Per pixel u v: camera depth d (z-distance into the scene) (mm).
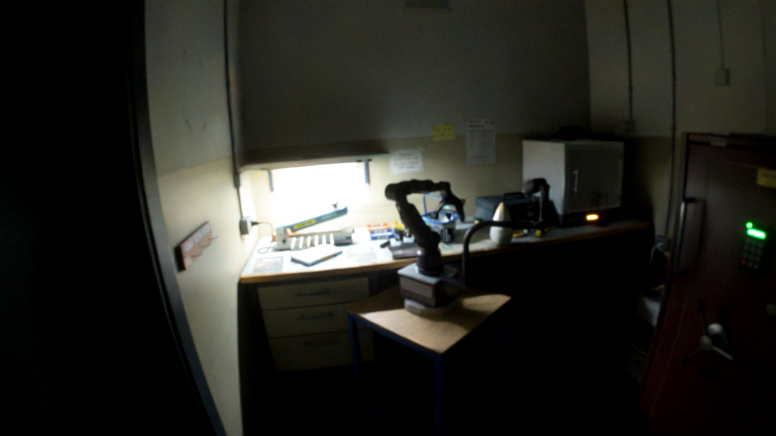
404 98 2182
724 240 926
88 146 707
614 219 2075
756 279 799
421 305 1511
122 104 708
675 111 1692
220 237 1395
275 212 2177
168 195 930
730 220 901
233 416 1168
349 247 1922
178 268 948
